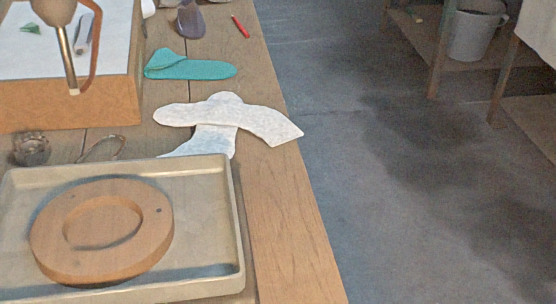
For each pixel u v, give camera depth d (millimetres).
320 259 728
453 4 2420
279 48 3083
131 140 925
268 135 933
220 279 620
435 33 2949
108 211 727
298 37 3198
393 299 1745
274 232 764
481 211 2075
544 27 1987
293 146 923
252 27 1283
